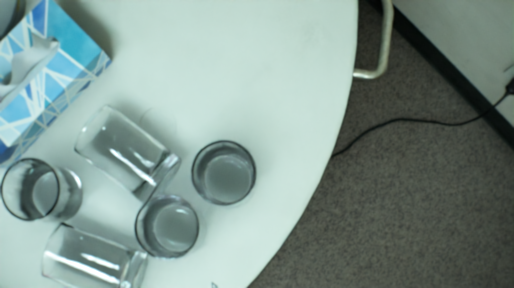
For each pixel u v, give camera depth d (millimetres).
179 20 1093
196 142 1068
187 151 1066
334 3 1096
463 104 1845
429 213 1808
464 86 1796
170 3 1097
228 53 1086
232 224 1052
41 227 1052
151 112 1074
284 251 1797
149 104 1076
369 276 1788
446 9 1551
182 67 1083
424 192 1815
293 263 1793
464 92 1827
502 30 1407
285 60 1084
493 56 1534
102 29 1092
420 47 1843
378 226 1804
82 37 1013
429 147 1830
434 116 1841
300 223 1806
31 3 1098
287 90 1078
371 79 1089
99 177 1062
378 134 1835
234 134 1069
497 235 1799
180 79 1081
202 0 1097
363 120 1840
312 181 1060
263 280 1788
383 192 1816
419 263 1791
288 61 1084
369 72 1088
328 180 1820
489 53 1539
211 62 1084
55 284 1040
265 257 1046
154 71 1082
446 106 1844
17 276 1042
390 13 1100
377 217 1807
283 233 1051
